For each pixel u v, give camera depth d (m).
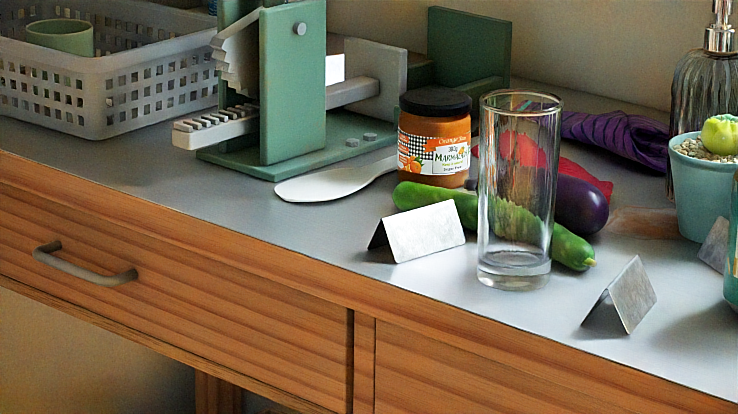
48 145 1.738
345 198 1.606
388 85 1.776
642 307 1.364
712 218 1.494
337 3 2.160
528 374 1.391
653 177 1.674
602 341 1.319
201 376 2.400
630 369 1.279
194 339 1.653
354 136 1.752
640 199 1.615
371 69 1.786
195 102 1.842
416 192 1.556
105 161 1.694
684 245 1.507
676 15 1.846
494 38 1.861
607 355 1.295
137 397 2.398
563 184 1.517
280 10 1.624
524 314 1.364
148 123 1.796
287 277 1.496
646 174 1.682
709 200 1.487
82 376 2.314
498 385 1.415
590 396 1.355
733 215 1.349
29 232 1.785
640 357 1.293
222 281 1.607
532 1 1.965
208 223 1.547
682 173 1.494
